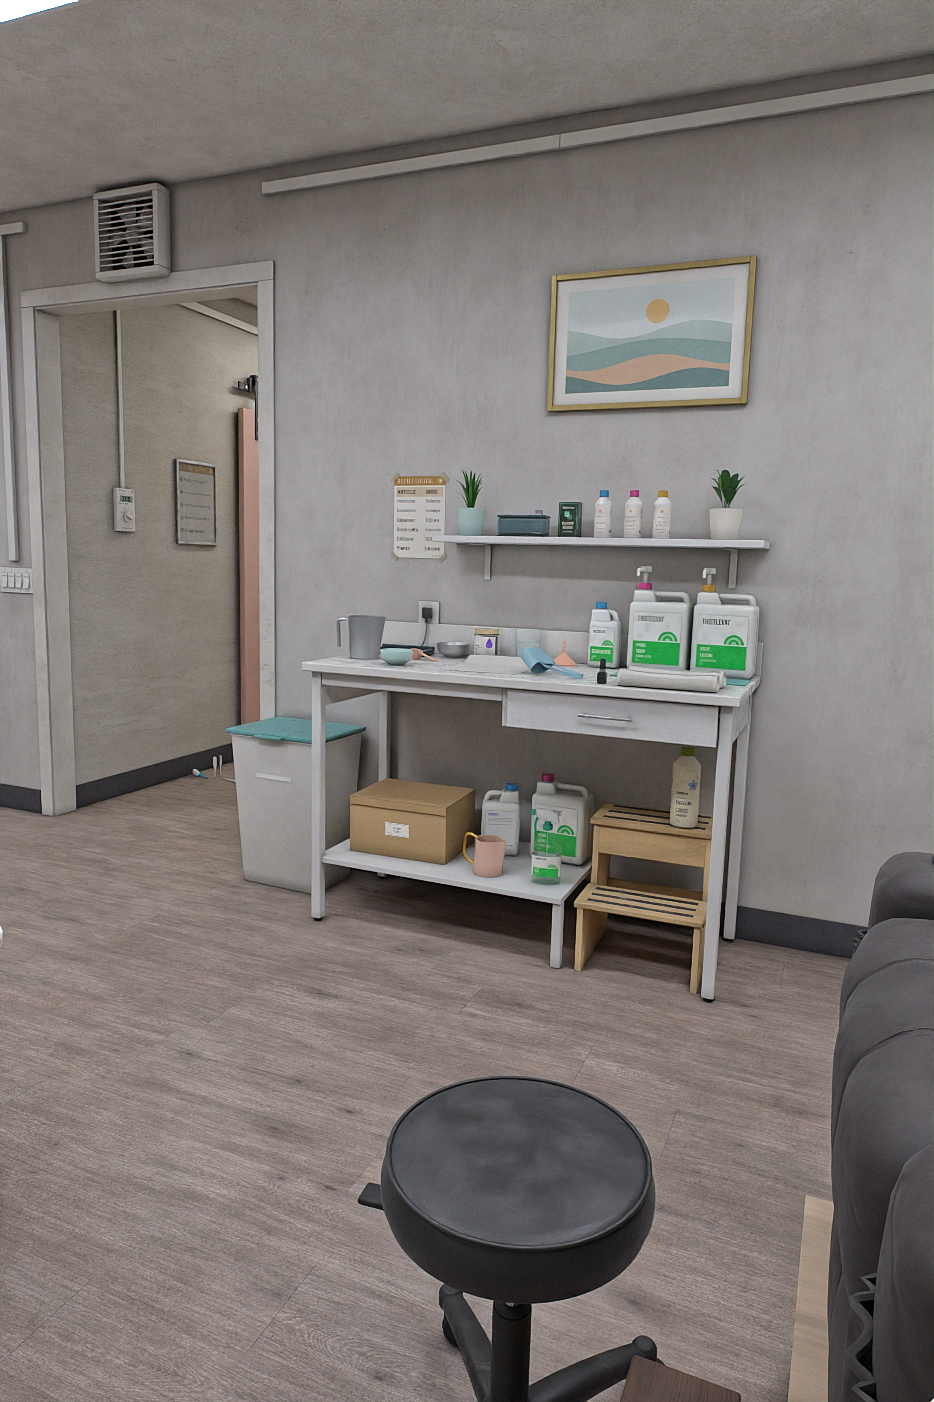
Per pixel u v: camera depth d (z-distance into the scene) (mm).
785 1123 2053
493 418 3195
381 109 2959
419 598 3392
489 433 3207
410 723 3470
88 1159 1867
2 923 3029
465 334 3198
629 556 3065
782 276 2778
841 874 2920
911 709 2782
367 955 2862
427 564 3362
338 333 3392
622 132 2890
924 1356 535
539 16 2432
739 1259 1645
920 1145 694
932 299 2631
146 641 4749
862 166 2660
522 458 3171
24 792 4326
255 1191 1786
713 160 2815
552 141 2979
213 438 5105
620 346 2981
